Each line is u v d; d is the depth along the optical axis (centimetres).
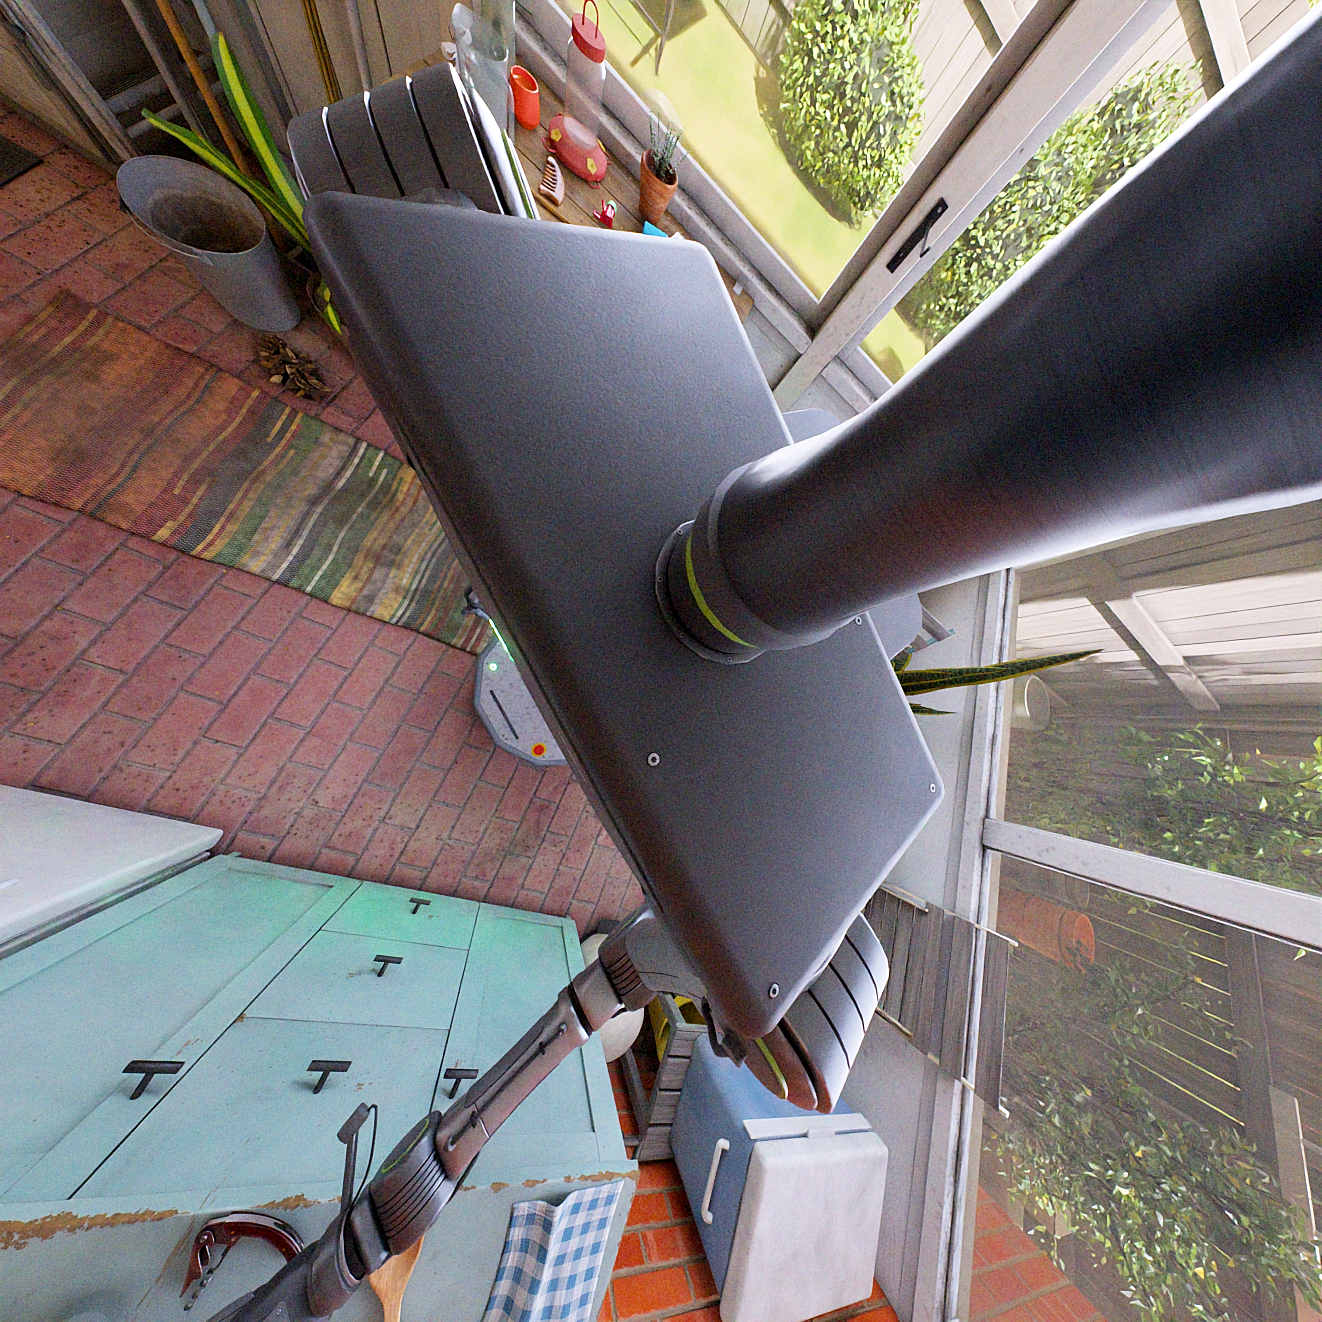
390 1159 40.4
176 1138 44.1
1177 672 202.9
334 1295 34.4
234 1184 42.4
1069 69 63.4
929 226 82.1
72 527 94.4
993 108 69.5
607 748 12.4
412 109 15.5
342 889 98.1
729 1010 13.6
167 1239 37.8
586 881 138.5
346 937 83.1
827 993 20.1
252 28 81.1
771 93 266.0
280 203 84.4
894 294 100.5
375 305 11.0
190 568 102.9
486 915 111.4
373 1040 63.6
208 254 95.0
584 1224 54.0
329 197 10.9
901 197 85.2
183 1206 38.9
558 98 86.1
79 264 101.0
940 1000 109.2
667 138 80.8
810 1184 82.2
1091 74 65.4
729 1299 73.3
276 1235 40.2
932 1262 87.7
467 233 12.5
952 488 5.1
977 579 161.7
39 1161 38.9
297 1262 35.6
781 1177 79.3
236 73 77.0
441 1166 40.7
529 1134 59.5
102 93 91.5
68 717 90.1
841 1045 19.5
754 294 107.3
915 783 19.4
